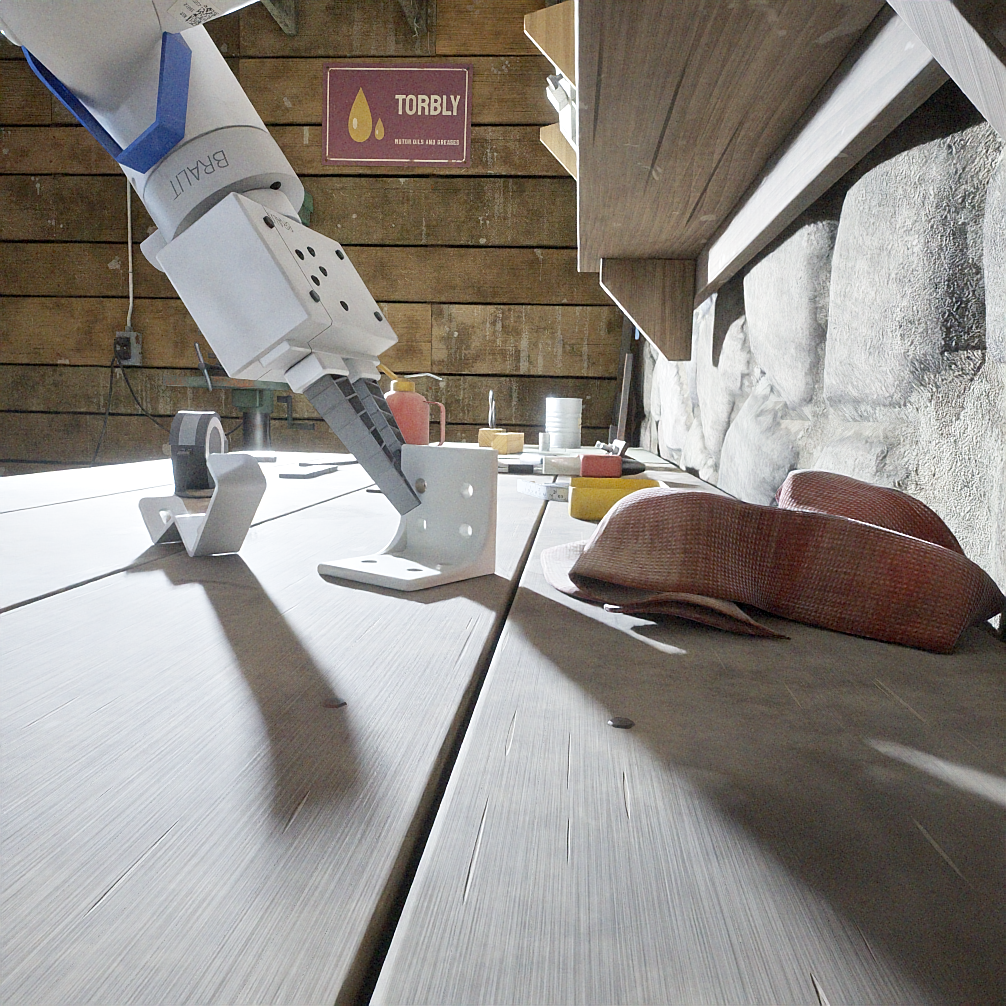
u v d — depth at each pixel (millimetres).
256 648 269
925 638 287
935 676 258
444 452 412
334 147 2557
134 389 2694
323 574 391
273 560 424
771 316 744
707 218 840
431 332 2603
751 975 117
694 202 779
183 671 244
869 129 438
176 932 123
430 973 116
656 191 744
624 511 335
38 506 619
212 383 2100
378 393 457
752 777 182
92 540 470
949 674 261
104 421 2600
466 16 2488
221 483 398
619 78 497
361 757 187
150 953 118
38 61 407
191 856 144
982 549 402
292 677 241
